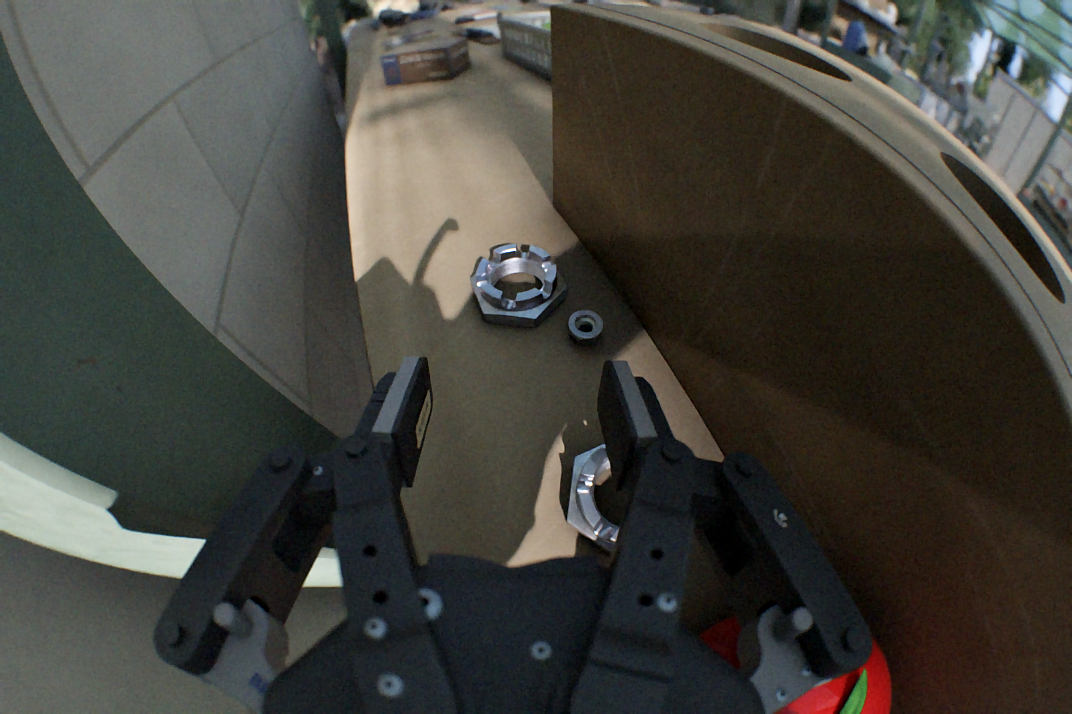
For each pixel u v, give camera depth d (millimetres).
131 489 52
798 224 77
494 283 205
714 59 74
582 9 112
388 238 235
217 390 104
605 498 148
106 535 51
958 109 1722
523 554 138
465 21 705
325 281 711
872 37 1399
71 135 86
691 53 80
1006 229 56
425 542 141
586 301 199
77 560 72
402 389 101
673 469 79
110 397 53
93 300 51
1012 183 2549
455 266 217
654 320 174
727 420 142
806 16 3269
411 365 110
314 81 1019
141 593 105
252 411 124
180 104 230
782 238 85
